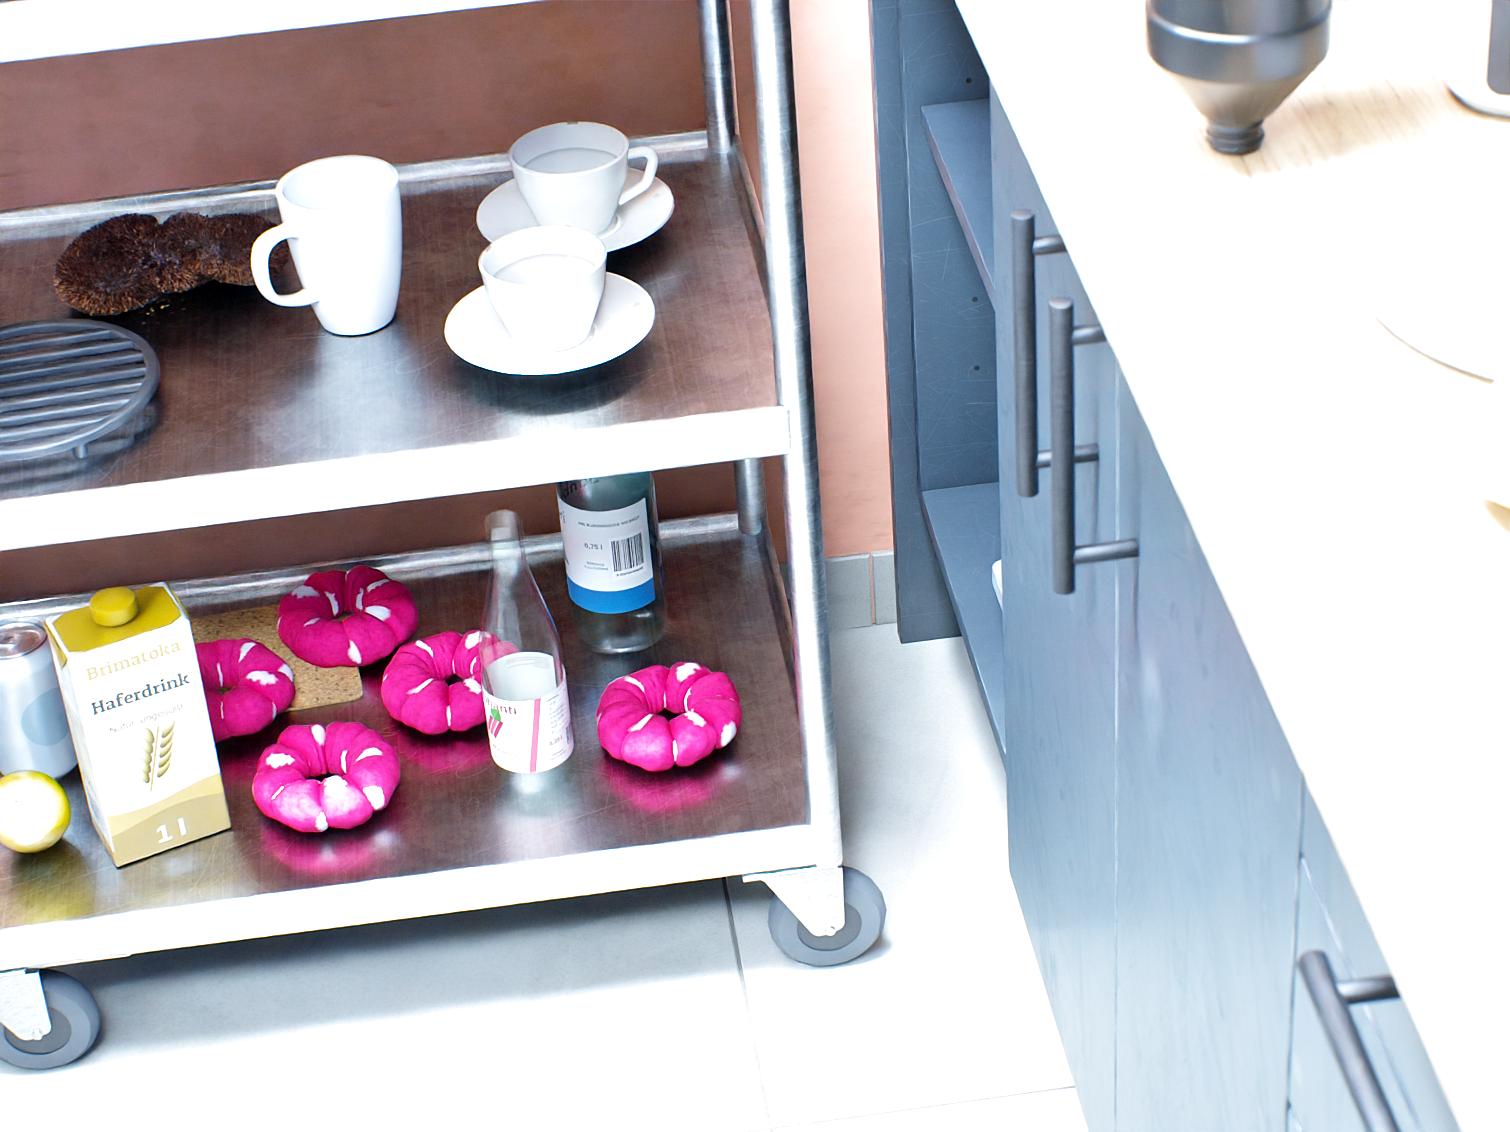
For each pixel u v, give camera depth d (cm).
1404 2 154.7
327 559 259.5
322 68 235.0
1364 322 128.7
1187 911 155.1
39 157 236.0
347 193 217.2
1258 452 121.0
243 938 221.5
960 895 239.5
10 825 222.5
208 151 237.6
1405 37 151.3
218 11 182.3
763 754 231.8
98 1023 227.9
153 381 209.7
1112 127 145.1
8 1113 225.8
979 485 256.7
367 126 238.2
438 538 259.8
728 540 256.1
